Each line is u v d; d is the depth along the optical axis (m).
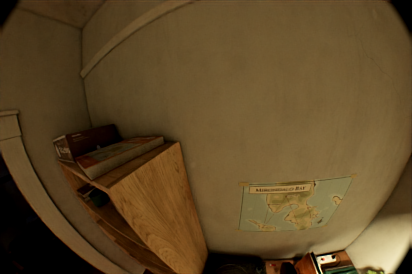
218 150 0.415
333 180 0.305
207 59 0.326
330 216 0.346
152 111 0.444
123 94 0.465
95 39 0.416
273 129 0.337
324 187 0.326
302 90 0.271
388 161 0.180
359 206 0.276
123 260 0.631
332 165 0.296
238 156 0.400
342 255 0.329
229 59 0.308
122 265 0.598
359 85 0.186
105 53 0.414
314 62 0.229
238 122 0.364
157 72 0.385
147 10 0.303
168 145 0.384
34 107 0.267
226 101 0.354
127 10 0.317
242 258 0.661
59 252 0.686
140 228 0.195
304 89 0.268
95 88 0.522
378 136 0.190
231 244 0.608
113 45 0.386
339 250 0.383
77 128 0.538
